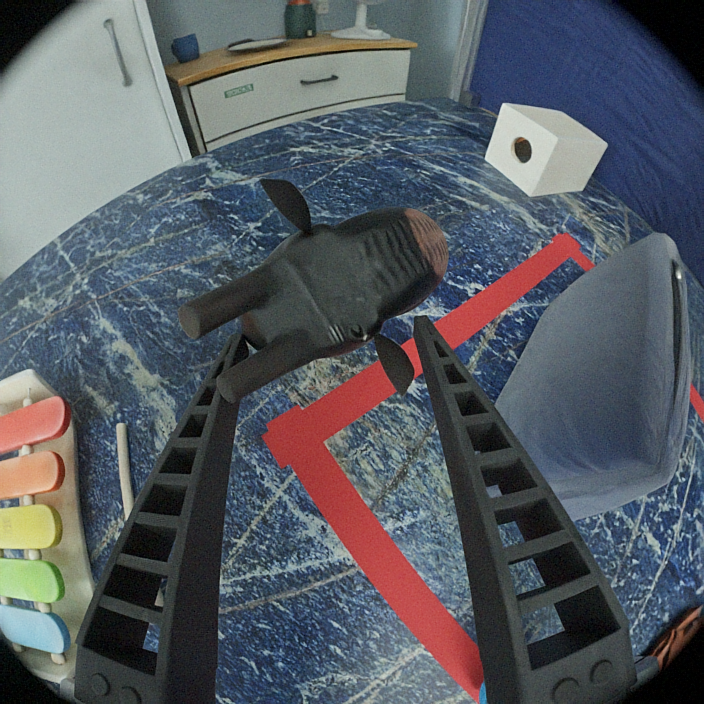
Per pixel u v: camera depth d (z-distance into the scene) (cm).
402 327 28.4
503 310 29.5
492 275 31.7
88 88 31.5
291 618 17.4
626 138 35.1
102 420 23.6
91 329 28.1
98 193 50.4
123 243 34.2
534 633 15.9
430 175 40.5
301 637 16.7
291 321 8.1
